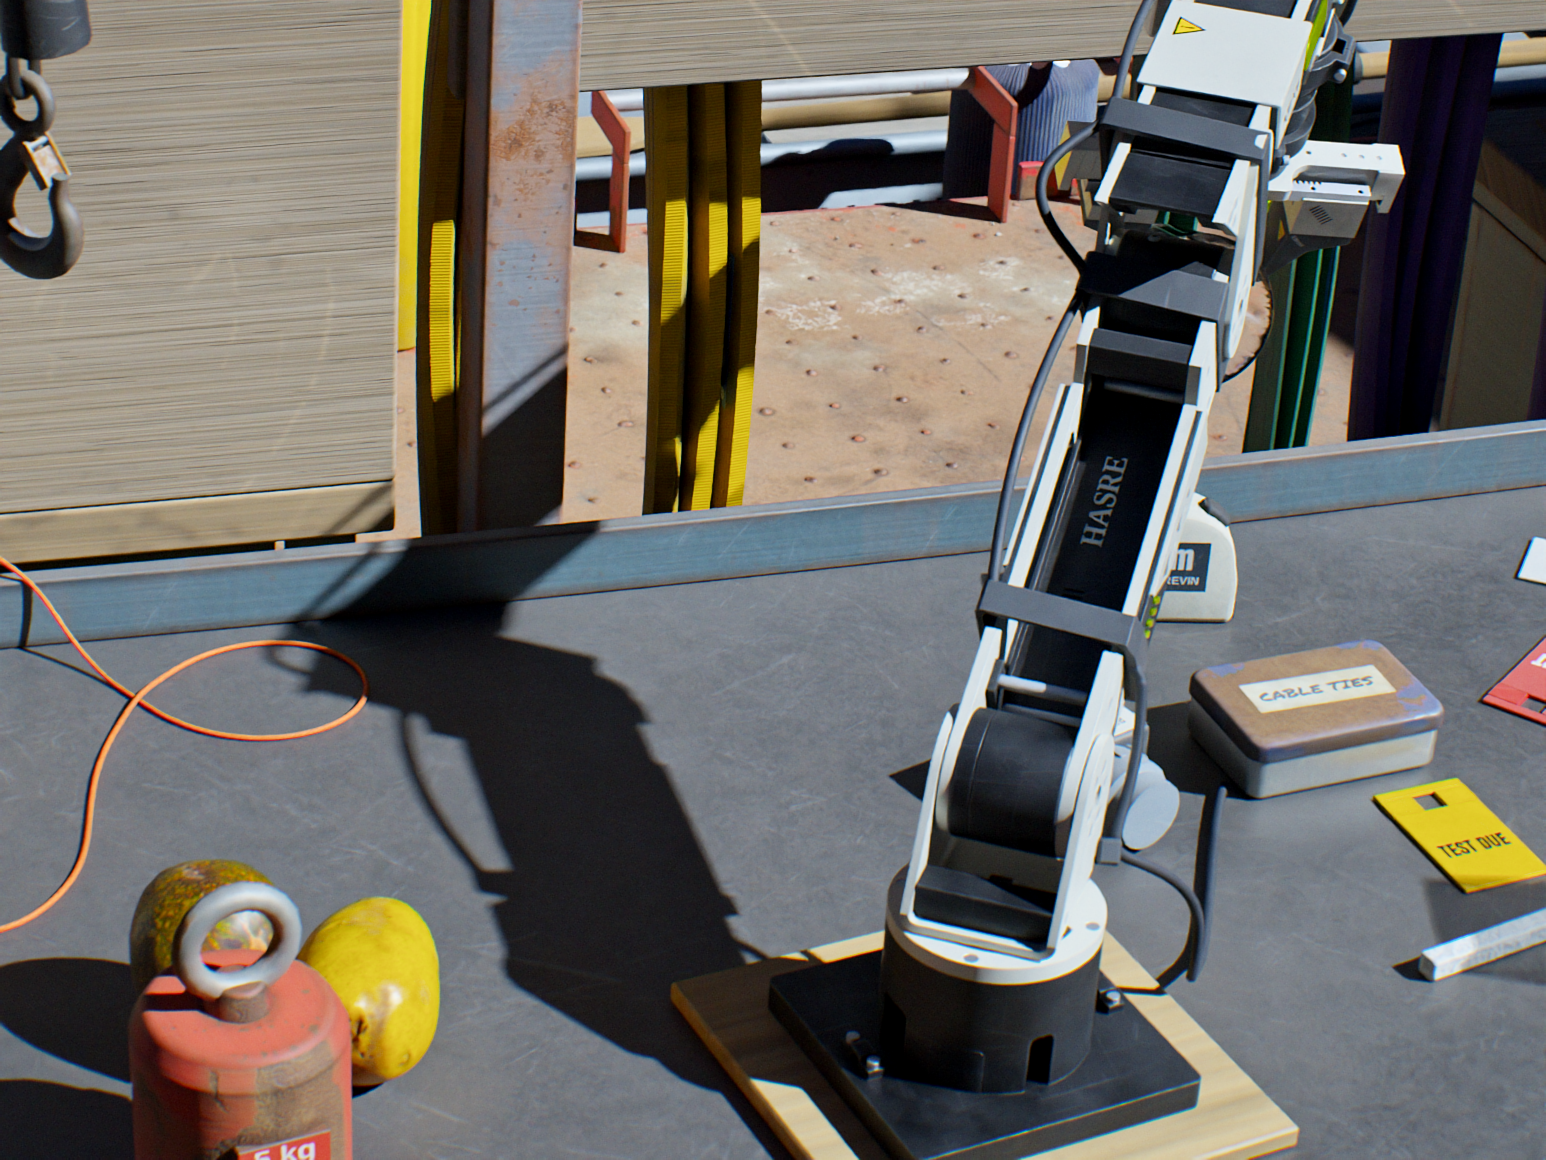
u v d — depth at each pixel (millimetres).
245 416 1900
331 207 1868
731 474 2135
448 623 1887
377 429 1928
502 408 1946
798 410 3910
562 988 1598
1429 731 1797
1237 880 1708
